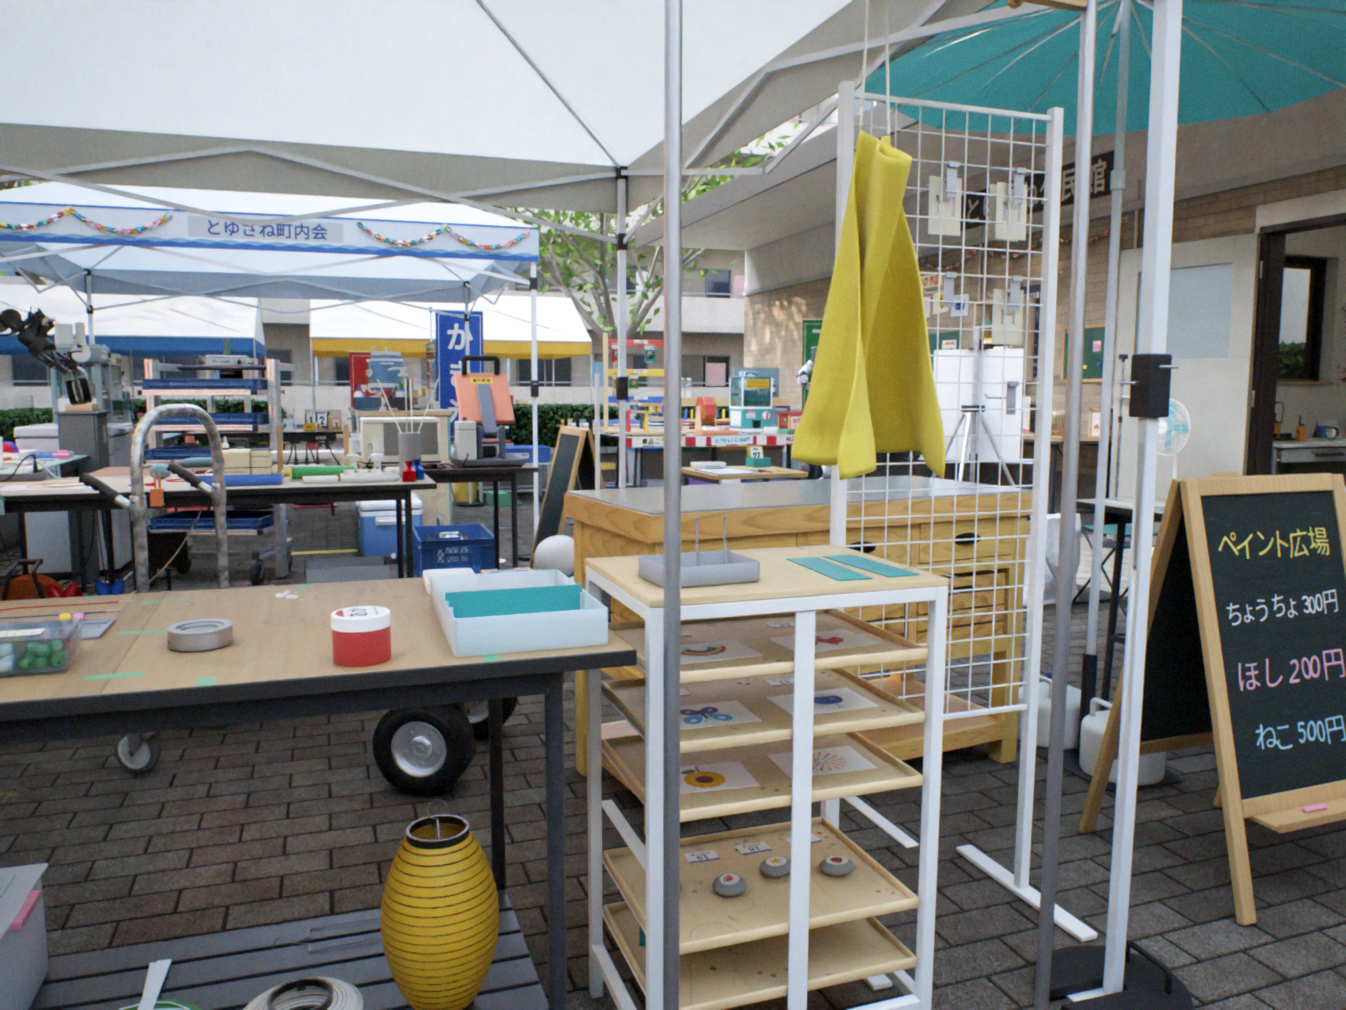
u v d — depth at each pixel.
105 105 3.489
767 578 1.438
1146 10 2.641
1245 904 1.899
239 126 3.691
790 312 11.976
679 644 1.266
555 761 1.302
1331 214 5.484
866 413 1.315
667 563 1.250
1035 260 7.824
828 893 1.538
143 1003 1.447
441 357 9.087
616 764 1.553
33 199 5.072
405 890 1.378
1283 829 1.878
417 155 3.984
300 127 3.740
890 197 1.265
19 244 6.044
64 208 5.039
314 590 1.650
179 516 5.521
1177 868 2.136
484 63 3.567
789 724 1.449
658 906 1.344
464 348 9.146
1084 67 1.379
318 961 1.575
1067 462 1.443
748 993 1.422
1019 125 3.217
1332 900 1.992
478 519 7.965
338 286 8.364
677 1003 1.320
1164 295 1.532
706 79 3.156
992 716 2.778
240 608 1.511
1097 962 1.741
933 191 1.822
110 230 5.122
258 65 3.384
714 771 1.522
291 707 1.188
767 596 1.348
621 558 1.607
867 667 2.500
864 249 1.346
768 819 2.394
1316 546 2.097
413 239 5.651
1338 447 6.310
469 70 3.584
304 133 3.780
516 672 1.233
